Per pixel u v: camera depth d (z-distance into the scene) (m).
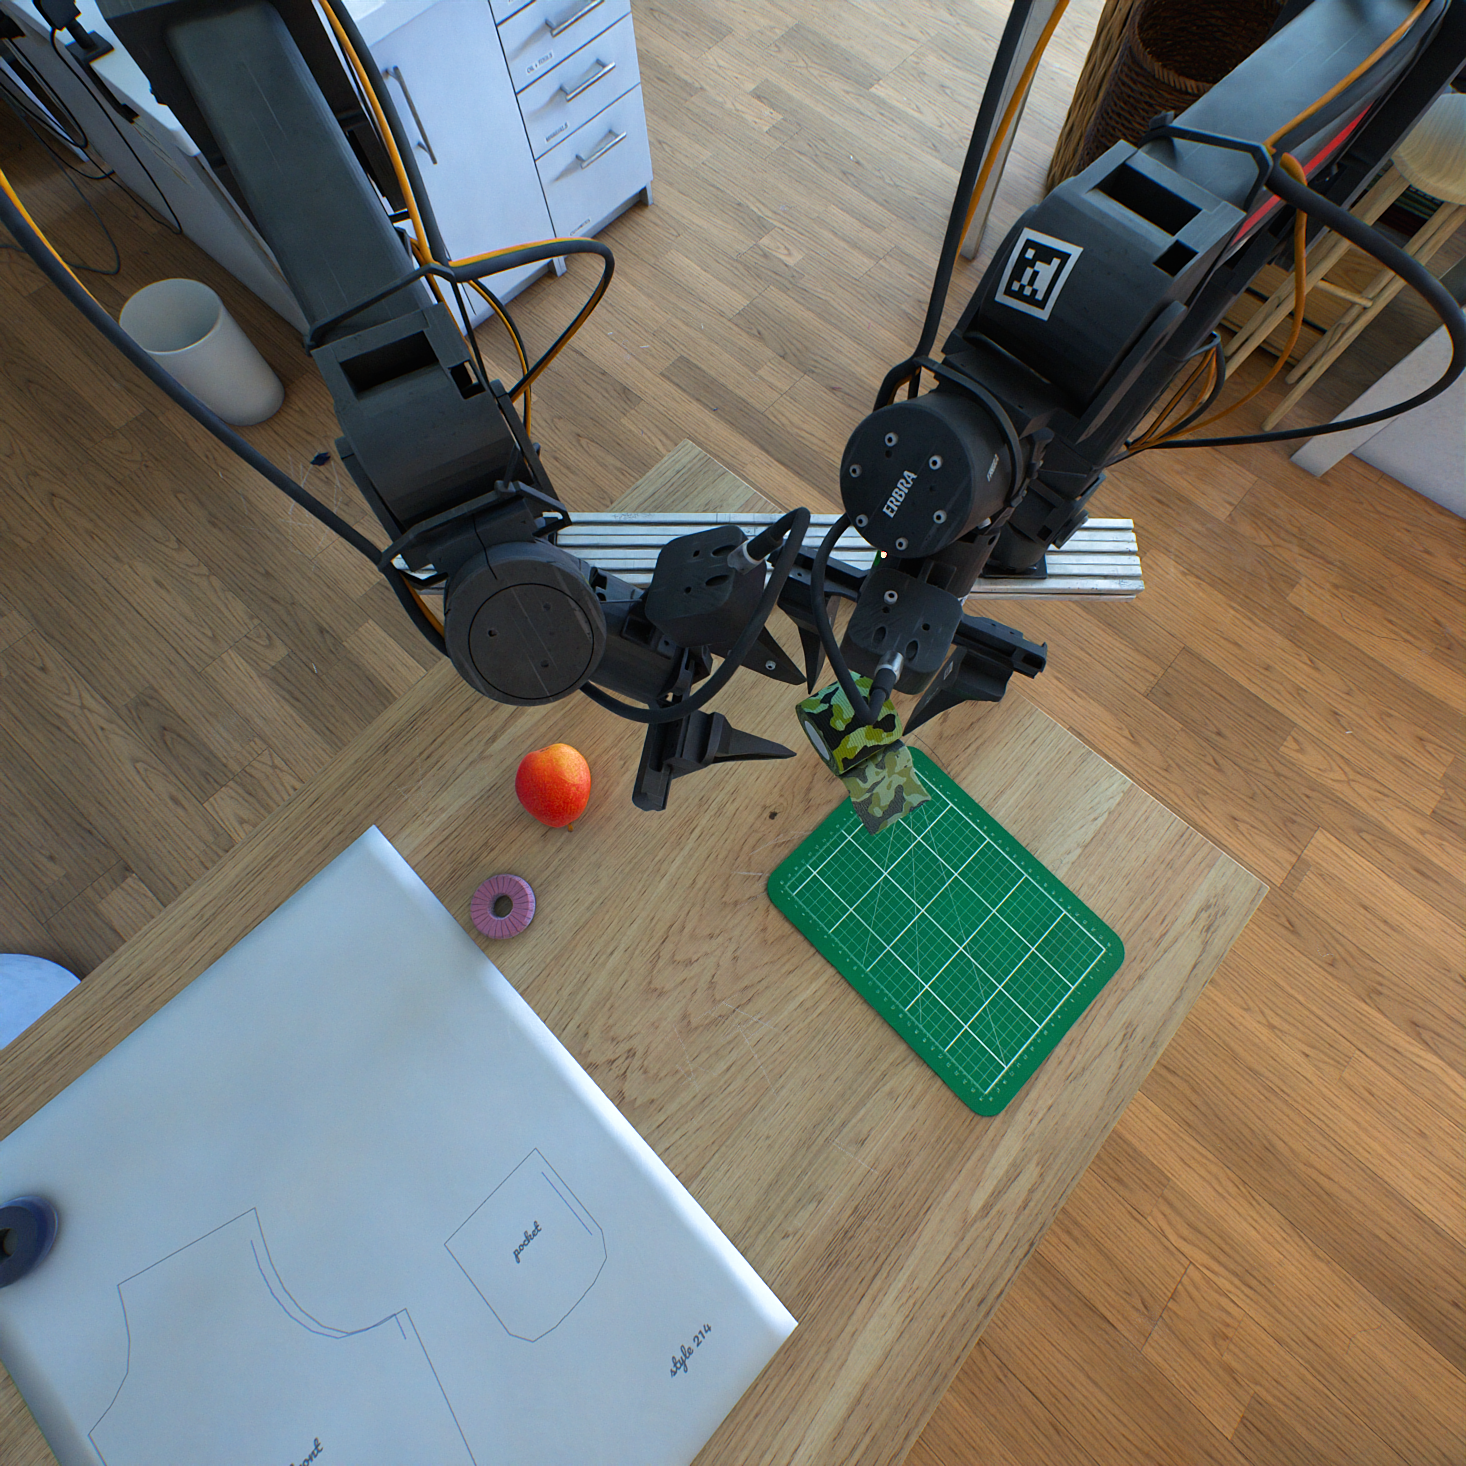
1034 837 0.694
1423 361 1.562
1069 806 0.703
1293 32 0.306
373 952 0.659
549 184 1.845
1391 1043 1.472
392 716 0.728
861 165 2.219
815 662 0.441
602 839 0.692
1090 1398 1.296
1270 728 1.673
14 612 1.750
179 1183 0.605
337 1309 0.579
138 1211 0.600
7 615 1.748
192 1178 0.606
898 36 2.392
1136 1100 1.437
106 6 0.308
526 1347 0.571
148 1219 0.598
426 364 0.303
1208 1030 1.477
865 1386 0.565
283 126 0.307
